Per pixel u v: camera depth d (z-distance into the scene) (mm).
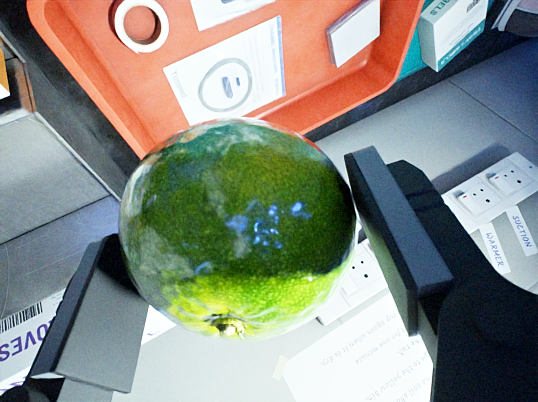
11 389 56
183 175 58
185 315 65
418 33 553
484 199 548
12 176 281
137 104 380
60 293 312
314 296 64
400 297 52
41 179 299
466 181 569
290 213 57
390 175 58
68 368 59
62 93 331
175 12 320
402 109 714
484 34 680
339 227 64
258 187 56
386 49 494
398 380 438
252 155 59
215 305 60
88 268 74
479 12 525
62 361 59
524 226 530
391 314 484
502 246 532
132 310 81
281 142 63
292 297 62
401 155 646
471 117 689
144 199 60
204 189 56
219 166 57
